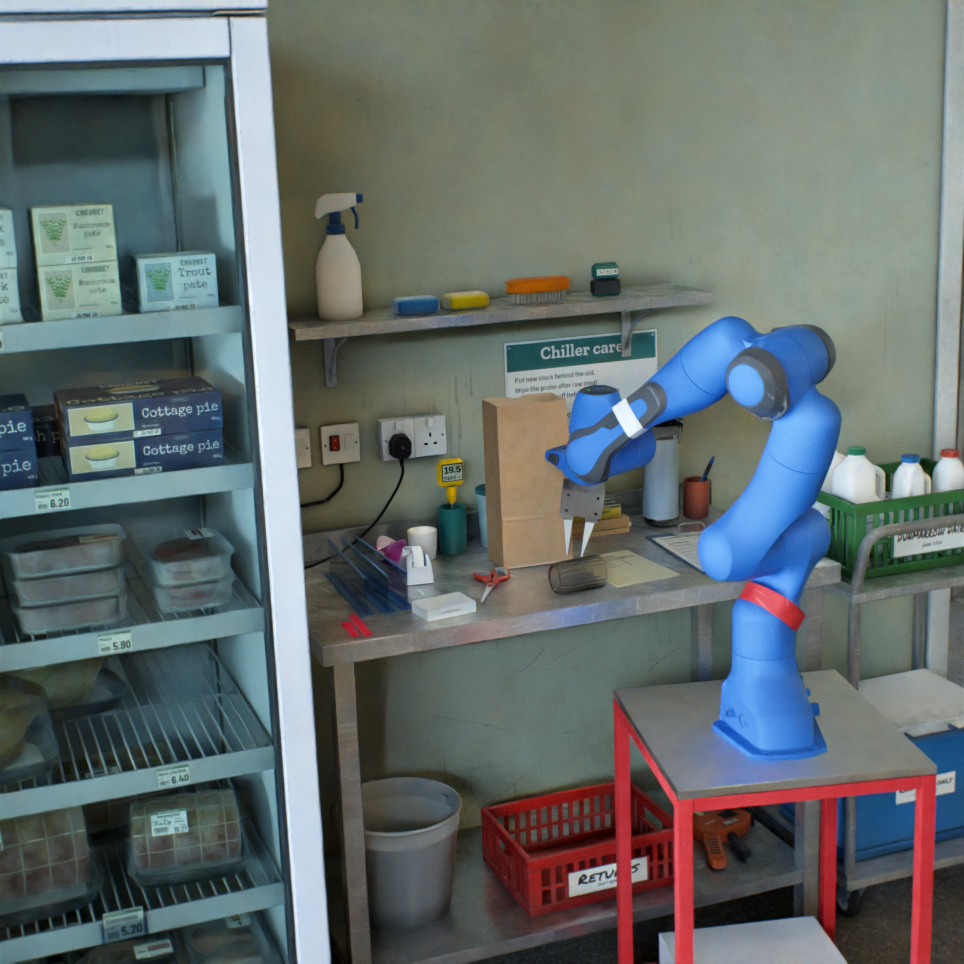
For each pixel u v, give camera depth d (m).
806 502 2.518
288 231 3.151
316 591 3.065
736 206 3.503
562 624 2.905
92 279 2.243
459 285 3.306
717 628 3.723
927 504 3.310
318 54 3.098
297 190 3.140
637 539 3.336
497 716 3.559
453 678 3.498
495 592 3.011
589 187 3.365
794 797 2.499
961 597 5.596
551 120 3.302
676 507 3.421
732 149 3.469
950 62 3.604
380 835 3.017
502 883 3.254
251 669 2.625
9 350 2.185
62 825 2.446
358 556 3.296
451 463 3.244
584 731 3.650
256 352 2.233
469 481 3.410
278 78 3.079
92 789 2.364
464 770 3.558
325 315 3.089
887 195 3.638
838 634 3.854
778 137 3.504
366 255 3.220
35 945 2.384
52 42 2.047
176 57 2.109
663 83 3.376
